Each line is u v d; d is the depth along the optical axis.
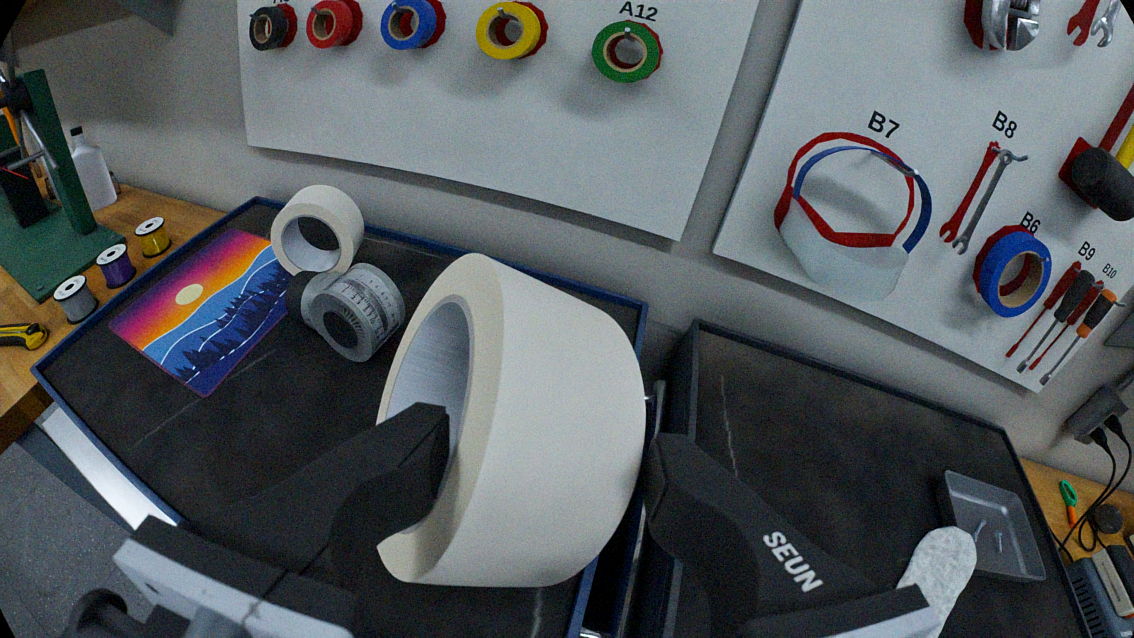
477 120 0.449
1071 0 0.165
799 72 0.334
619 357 0.127
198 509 0.237
